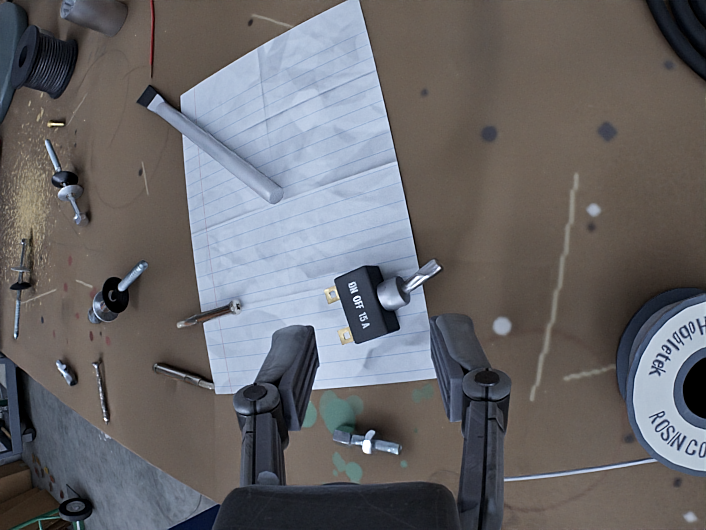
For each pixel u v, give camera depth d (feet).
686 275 0.409
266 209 0.691
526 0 0.495
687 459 0.303
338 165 0.628
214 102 0.758
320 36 0.648
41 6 1.326
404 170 0.582
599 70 0.455
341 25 0.630
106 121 0.960
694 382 0.393
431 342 0.447
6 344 1.352
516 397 0.506
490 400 0.313
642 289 0.436
